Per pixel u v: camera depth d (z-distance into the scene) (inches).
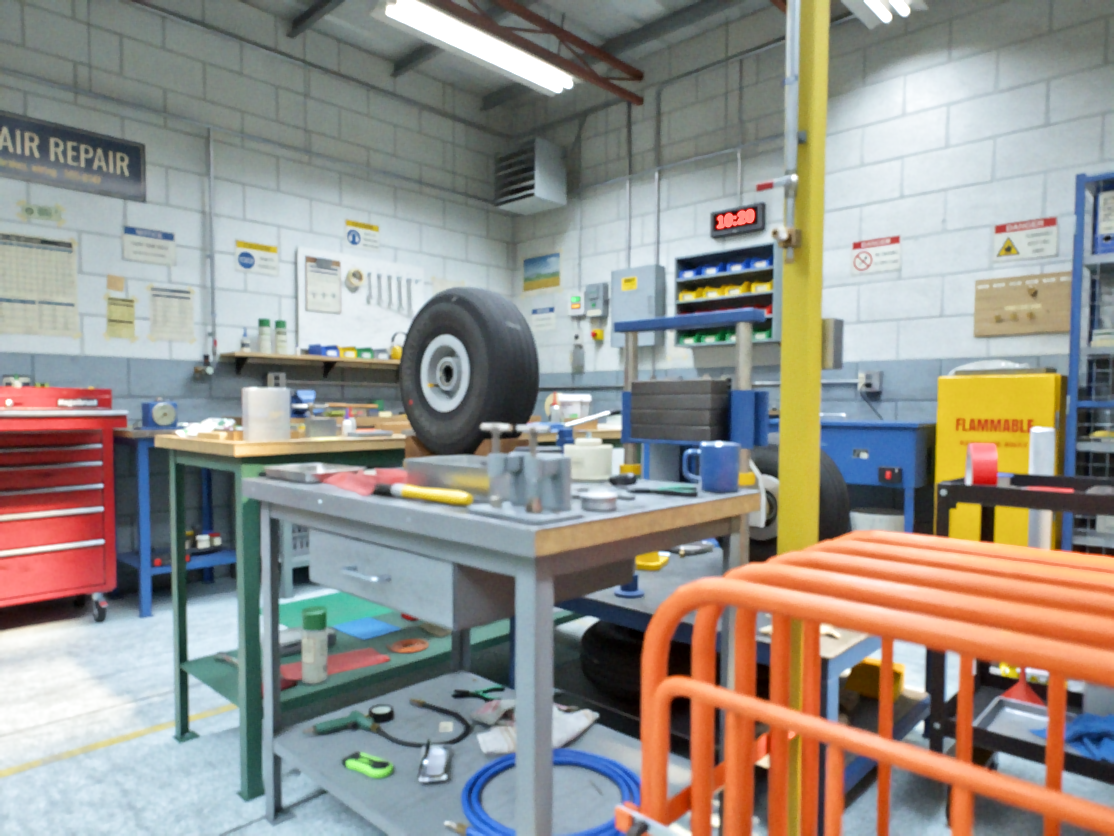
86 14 138.13
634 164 186.57
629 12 164.50
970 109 133.51
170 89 149.20
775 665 51.06
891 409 144.76
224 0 156.21
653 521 48.03
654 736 37.95
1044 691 73.78
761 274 160.79
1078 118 122.46
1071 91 122.95
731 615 57.95
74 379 138.81
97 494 125.27
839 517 81.53
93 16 138.96
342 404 173.48
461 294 68.61
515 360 65.86
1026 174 127.82
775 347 161.42
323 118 173.50
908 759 29.26
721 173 169.34
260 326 159.72
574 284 202.13
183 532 83.36
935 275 138.48
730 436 71.18
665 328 73.68
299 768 62.85
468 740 66.04
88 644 115.56
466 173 205.18
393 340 184.28
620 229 190.36
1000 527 116.44
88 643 116.04
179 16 149.89
